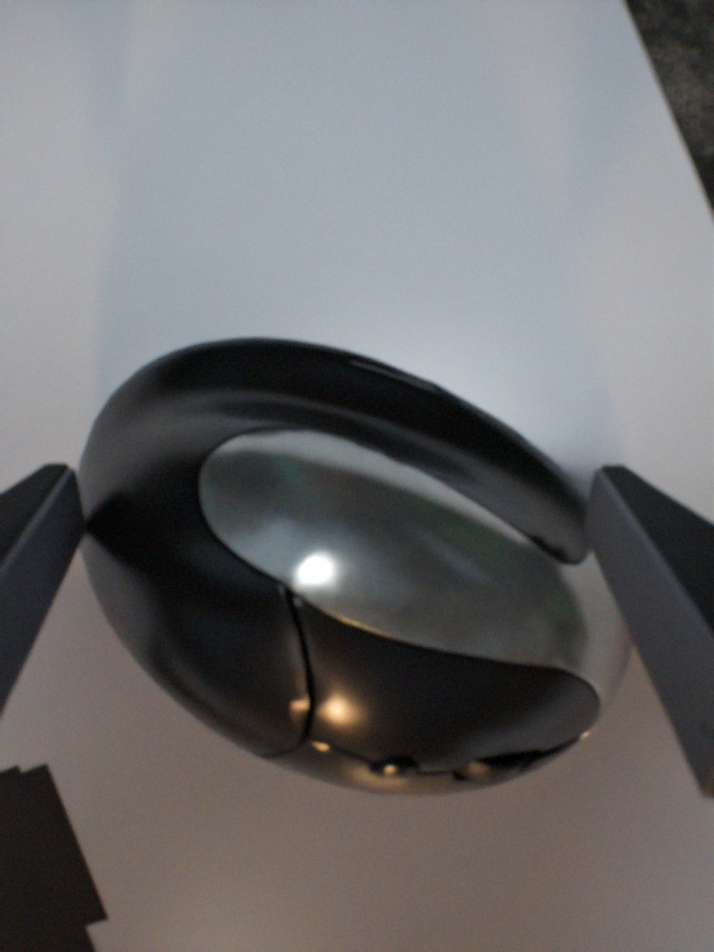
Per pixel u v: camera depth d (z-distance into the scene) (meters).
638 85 0.154
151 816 0.166
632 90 0.154
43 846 0.168
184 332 0.163
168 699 0.165
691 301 0.154
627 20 0.153
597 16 0.154
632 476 0.121
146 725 0.166
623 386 0.156
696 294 0.154
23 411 0.166
